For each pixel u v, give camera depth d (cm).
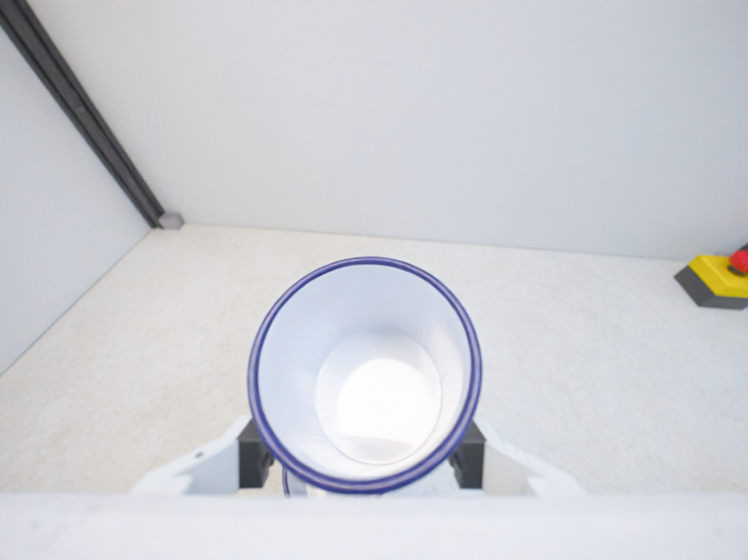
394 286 13.5
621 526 5.2
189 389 33.6
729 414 31.5
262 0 29.8
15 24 31.3
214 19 31.5
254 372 10.0
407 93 35.0
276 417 9.8
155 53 34.7
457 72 32.7
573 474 27.8
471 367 9.4
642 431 30.4
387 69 33.3
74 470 27.9
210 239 53.1
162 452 29.1
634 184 40.1
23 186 35.3
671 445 29.4
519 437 30.1
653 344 37.8
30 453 28.8
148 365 35.7
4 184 33.5
